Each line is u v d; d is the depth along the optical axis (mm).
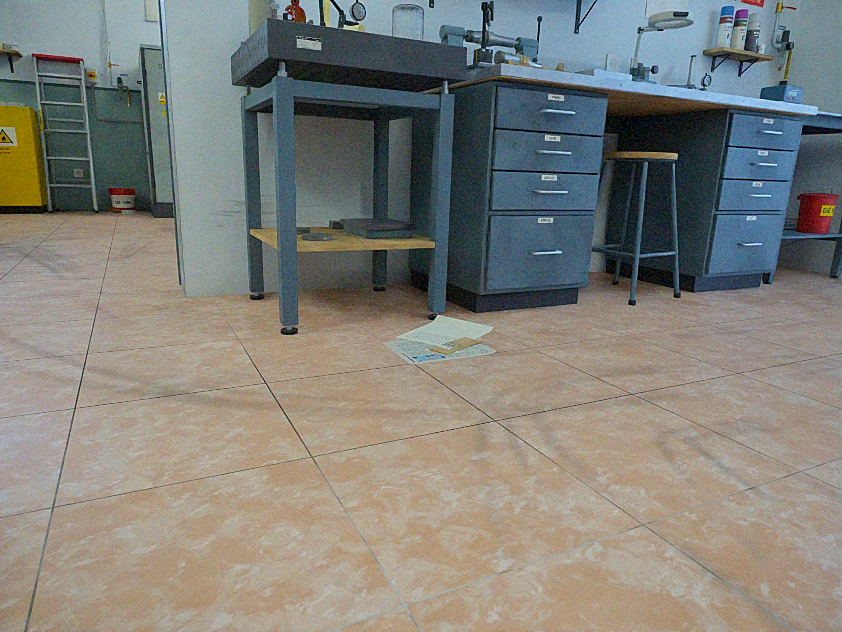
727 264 2641
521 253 2097
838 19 3229
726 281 2755
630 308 2298
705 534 837
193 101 2089
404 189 2545
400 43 1692
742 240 2648
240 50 1879
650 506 905
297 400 1276
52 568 724
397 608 676
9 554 748
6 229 4258
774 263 2925
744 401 1354
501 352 1671
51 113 5780
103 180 6120
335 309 2125
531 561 766
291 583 712
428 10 2402
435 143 1876
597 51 2834
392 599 690
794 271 3427
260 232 2056
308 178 2343
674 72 3091
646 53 2974
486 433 1143
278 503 881
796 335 1966
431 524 840
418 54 1724
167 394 1286
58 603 667
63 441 1055
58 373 1393
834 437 1175
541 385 1416
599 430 1173
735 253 2648
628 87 2078
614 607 689
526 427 1176
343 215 2447
